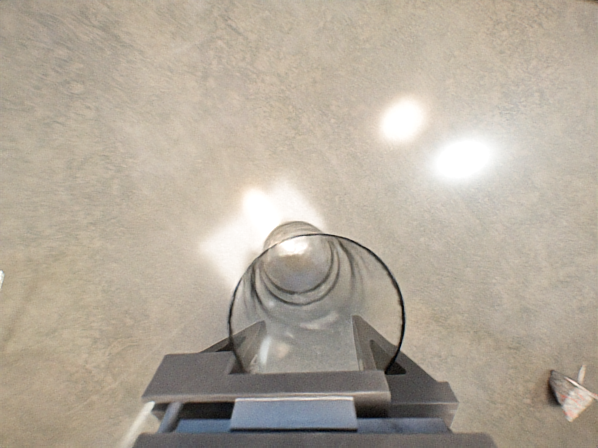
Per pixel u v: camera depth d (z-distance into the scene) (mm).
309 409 73
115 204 219
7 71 210
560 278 240
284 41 219
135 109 216
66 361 224
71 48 212
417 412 92
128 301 224
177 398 80
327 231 228
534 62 230
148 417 229
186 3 214
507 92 230
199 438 68
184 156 220
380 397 73
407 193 230
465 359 240
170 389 82
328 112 224
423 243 233
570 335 244
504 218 235
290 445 64
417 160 229
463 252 235
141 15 213
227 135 221
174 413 80
